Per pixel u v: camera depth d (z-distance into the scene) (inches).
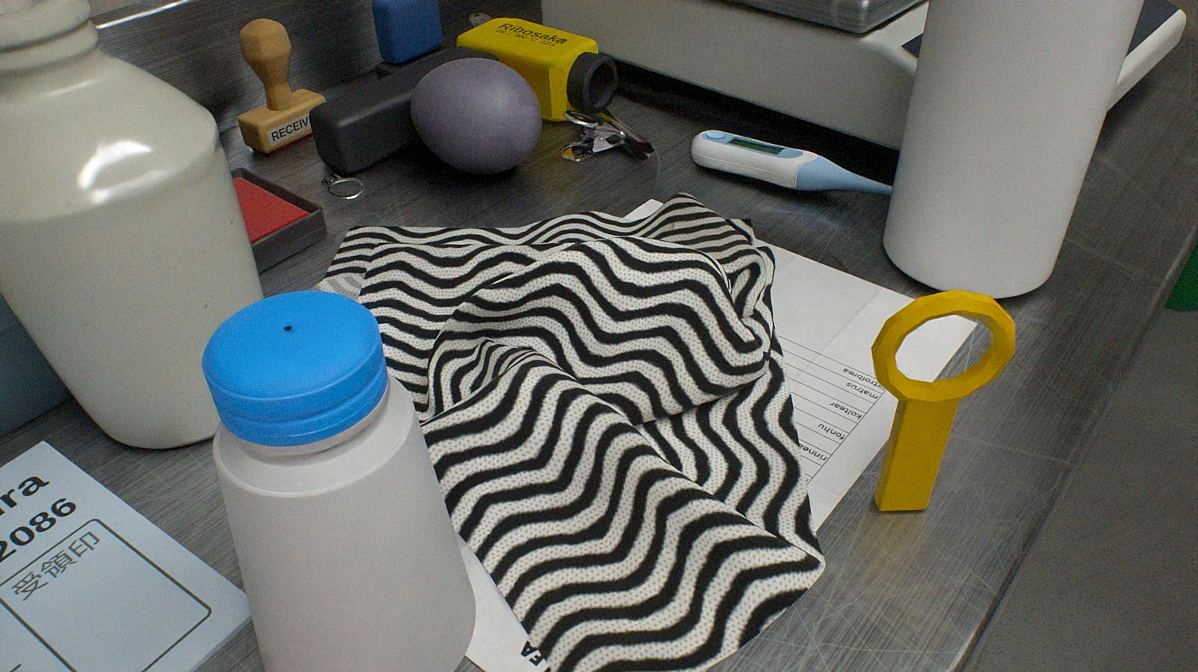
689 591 10.23
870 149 19.27
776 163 17.67
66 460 12.41
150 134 10.39
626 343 12.68
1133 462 55.64
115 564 10.97
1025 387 13.19
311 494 7.62
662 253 13.06
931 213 14.40
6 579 10.83
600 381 12.60
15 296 10.68
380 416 8.06
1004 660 45.31
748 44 19.26
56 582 10.78
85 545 11.22
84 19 9.97
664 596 10.29
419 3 21.10
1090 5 11.75
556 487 11.20
